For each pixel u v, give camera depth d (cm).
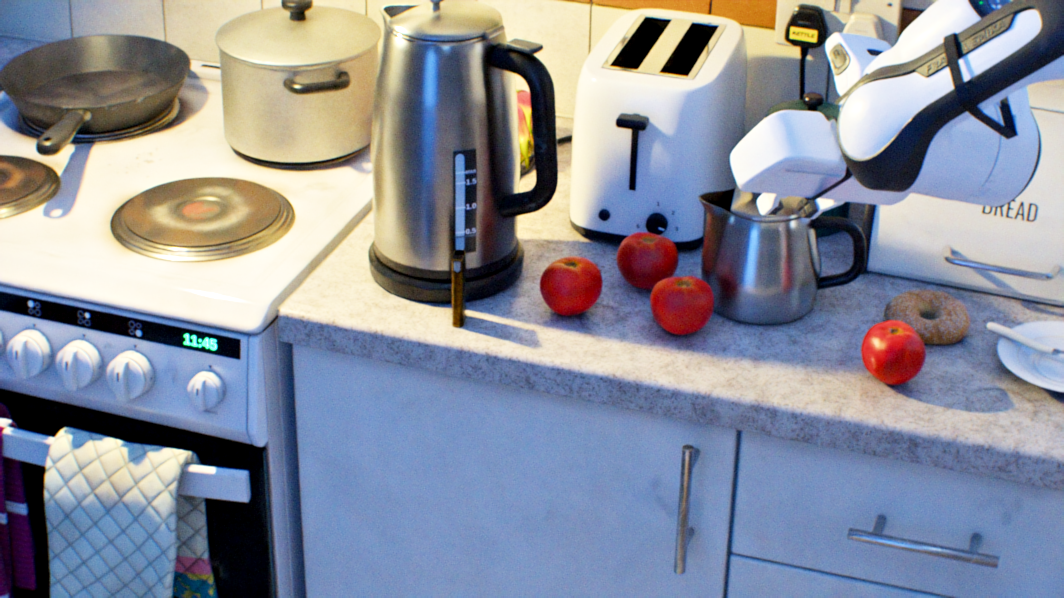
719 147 208.4
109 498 200.2
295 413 209.1
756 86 232.5
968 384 186.2
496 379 191.7
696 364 188.8
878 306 200.0
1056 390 181.7
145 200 216.5
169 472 199.2
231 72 224.0
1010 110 153.6
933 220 202.2
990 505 182.2
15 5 263.1
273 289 200.0
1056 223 198.4
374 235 202.3
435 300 198.3
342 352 196.6
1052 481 176.3
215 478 200.8
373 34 227.5
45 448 205.3
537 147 190.6
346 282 202.5
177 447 206.5
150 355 201.2
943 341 192.2
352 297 199.6
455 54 187.8
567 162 230.4
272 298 198.5
